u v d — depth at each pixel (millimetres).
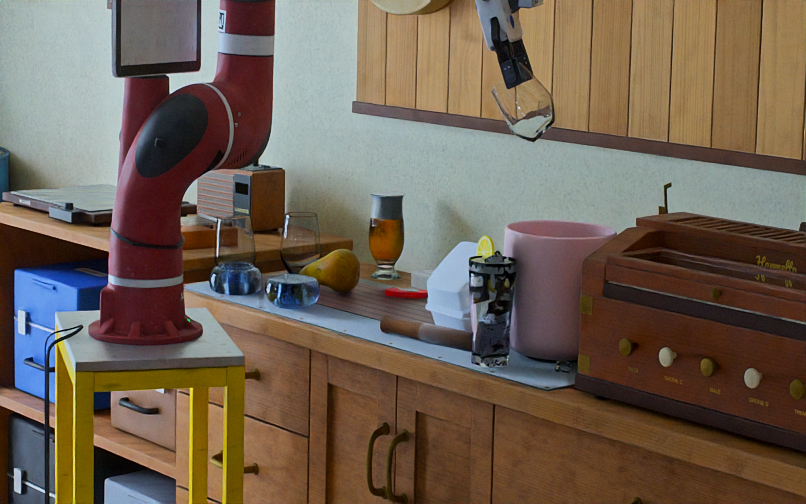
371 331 3187
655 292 2667
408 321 3139
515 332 2976
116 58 2957
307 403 3277
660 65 3235
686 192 3232
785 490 2450
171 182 3021
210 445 3517
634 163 3319
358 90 3868
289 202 4102
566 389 2824
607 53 3328
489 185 3610
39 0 4870
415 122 3764
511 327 2985
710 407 2593
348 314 3328
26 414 4136
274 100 4120
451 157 3688
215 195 4009
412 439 3066
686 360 2620
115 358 2933
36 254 4351
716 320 2574
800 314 2464
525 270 2948
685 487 2619
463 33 3613
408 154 3787
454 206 3691
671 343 2640
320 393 3247
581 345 2775
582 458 2770
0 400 4224
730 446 2525
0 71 5053
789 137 3035
